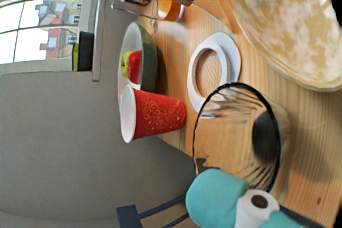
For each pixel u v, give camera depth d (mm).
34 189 445
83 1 651
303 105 57
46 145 457
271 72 94
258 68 110
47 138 457
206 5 121
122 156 571
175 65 275
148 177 626
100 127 528
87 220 540
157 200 662
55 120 464
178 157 676
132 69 315
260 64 107
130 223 336
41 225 427
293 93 69
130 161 586
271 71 94
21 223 383
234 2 81
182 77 255
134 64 311
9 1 462
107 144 544
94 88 505
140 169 606
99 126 526
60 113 469
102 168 546
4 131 381
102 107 523
